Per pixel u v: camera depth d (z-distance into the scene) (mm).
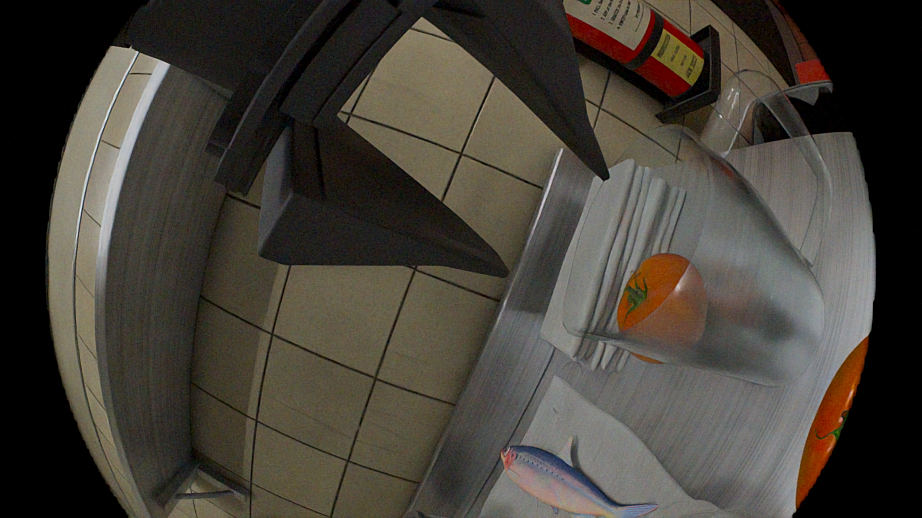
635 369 274
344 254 88
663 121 452
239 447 437
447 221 116
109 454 392
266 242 75
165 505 260
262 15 53
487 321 457
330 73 56
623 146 456
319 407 445
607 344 290
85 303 372
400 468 465
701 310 192
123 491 400
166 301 319
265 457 443
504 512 363
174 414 363
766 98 384
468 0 54
